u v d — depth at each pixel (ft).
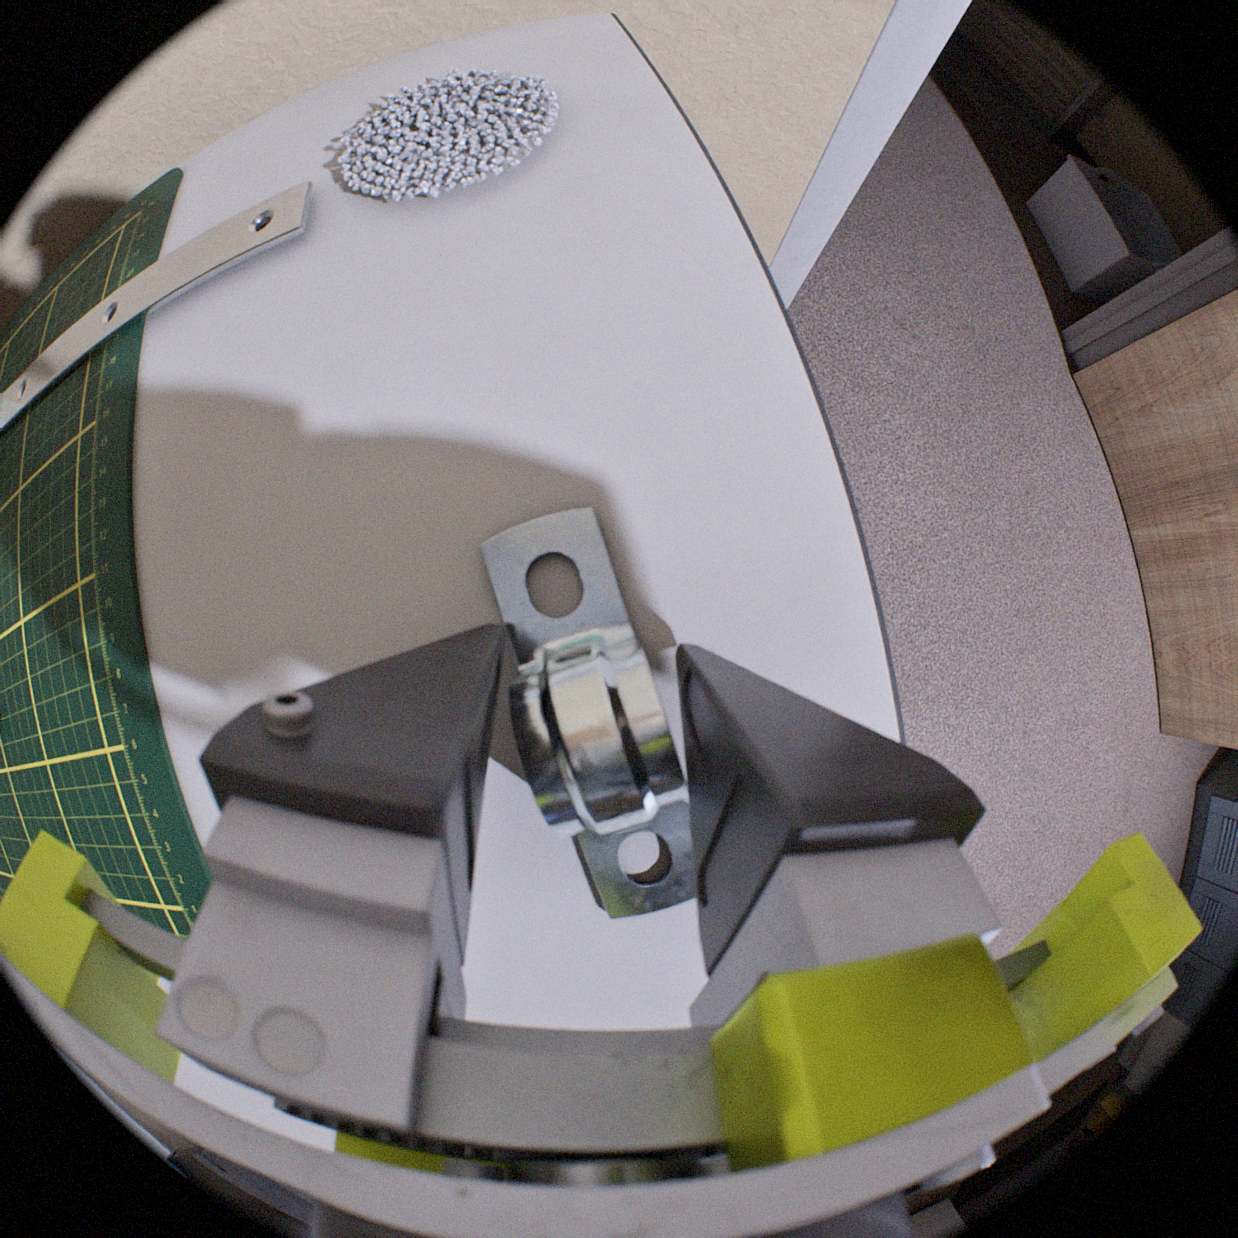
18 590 0.341
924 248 2.887
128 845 0.340
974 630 2.831
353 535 0.361
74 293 0.349
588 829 0.296
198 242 0.340
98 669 0.344
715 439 0.368
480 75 0.351
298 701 0.166
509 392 0.365
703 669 0.300
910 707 2.813
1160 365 1.959
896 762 0.199
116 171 0.334
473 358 0.366
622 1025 0.357
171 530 0.358
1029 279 2.911
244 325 0.363
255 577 0.359
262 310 0.363
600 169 0.371
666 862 0.361
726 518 0.367
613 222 0.370
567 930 0.358
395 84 0.371
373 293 0.365
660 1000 0.358
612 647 0.330
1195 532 2.139
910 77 0.557
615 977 0.358
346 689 0.205
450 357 0.365
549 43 0.376
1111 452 2.785
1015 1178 2.722
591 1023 0.356
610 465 0.366
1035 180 2.961
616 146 0.372
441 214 0.368
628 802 0.274
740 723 0.229
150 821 0.342
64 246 0.382
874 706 0.366
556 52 0.375
